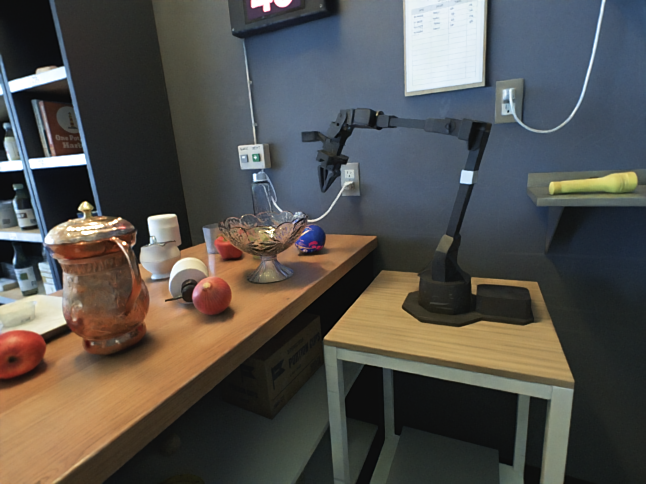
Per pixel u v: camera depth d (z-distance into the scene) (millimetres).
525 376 589
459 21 944
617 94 856
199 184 1497
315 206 1285
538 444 1146
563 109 908
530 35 900
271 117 1274
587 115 890
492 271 1078
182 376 464
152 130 1390
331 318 1343
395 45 1042
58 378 478
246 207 1420
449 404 1247
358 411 1395
